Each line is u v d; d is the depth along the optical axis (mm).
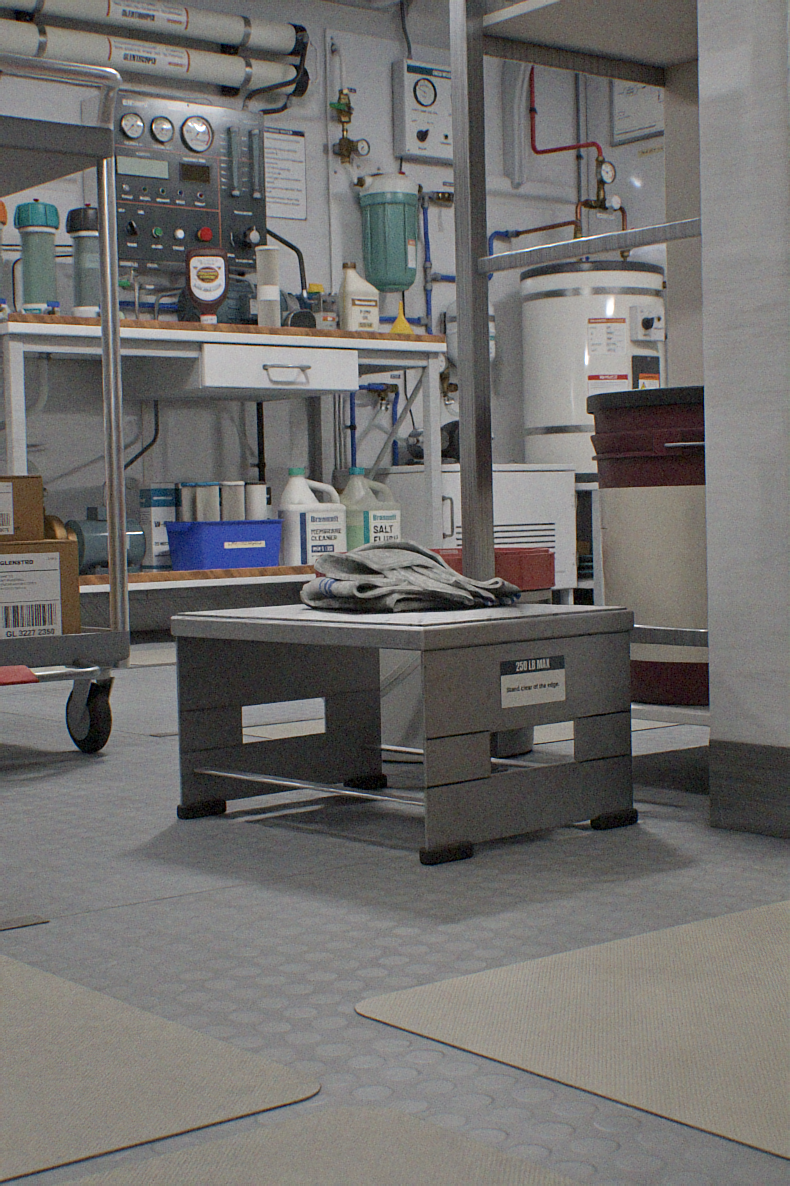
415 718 2341
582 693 1817
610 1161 910
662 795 2045
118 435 2488
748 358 1777
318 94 5562
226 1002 1224
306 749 2080
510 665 1746
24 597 2426
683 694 2053
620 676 1855
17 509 2452
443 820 1690
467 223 2194
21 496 2455
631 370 5698
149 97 5025
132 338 4509
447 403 5809
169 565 4994
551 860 1686
